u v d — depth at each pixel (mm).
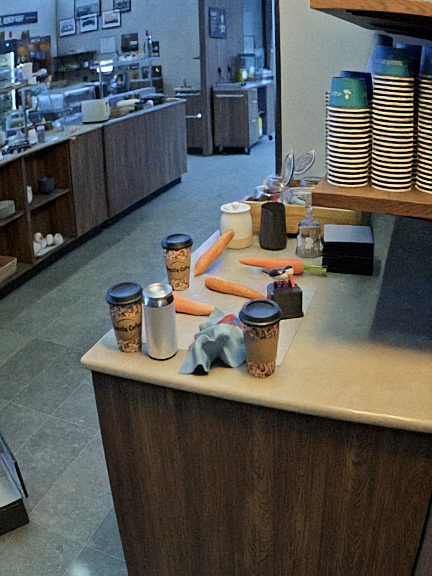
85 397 2728
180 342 1178
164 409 1104
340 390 1000
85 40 9910
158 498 1205
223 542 1183
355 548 1059
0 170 3906
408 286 1394
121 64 5501
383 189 959
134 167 5427
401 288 1384
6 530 1873
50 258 4388
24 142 4026
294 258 1588
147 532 1265
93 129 4627
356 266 1466
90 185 4715
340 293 1370
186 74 9484
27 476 2187
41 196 4289
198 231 4983
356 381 1023
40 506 2031
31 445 2376
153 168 5818
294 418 1001
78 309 3640
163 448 1143
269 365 1042
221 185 6468
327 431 986
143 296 1120
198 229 5034
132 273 4165
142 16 9361
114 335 1215
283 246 1651
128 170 5320
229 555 1192
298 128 2088
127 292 1114
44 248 4380
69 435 2452
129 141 5271
